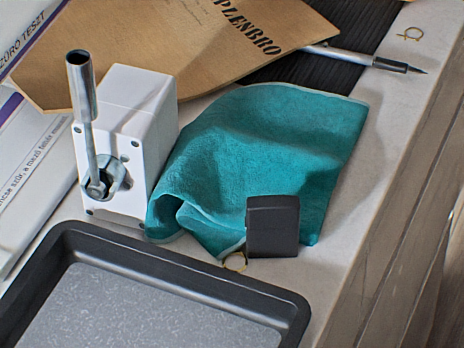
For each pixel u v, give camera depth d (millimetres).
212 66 991
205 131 887
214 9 1046
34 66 973
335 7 1052
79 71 730
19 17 817
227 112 929
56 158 912
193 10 1046
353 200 896
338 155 909
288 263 853
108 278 841
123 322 814
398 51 1016
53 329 810
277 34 1007
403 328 1427
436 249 1555
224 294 816
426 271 1487
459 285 1971
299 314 784
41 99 920
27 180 896
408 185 1111
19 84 944
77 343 802
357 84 987
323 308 825
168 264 821
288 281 842
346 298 961
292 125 930
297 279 843
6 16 818
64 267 847
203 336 805
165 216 868
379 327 1212
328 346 946
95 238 837
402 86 984
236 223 861
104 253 843
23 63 973
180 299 827
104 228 840
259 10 1043
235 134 898
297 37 1001
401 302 1330
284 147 891
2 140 924
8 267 841
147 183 842
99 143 822
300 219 865
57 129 932
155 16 1042
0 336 791
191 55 1005
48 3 837
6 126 935
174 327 810
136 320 815
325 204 880
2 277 836
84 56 740
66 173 900
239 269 847
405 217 1156
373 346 1211
